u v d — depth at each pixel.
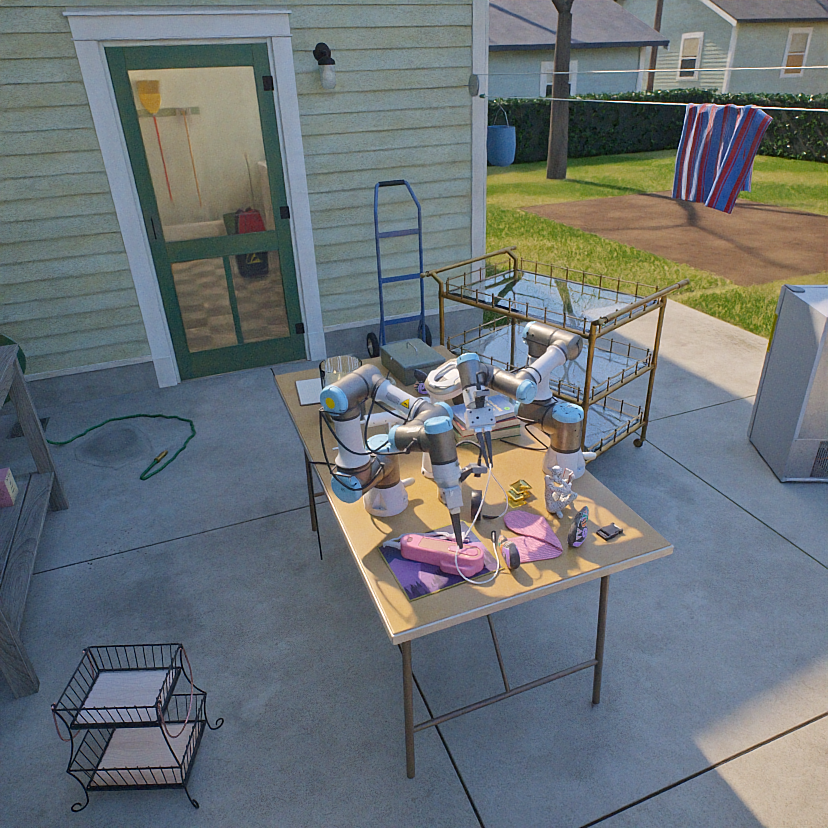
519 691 1.895
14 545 2.555
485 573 1.568
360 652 2.299
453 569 1.558
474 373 1.701
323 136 4.051
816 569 2.590
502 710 2.072
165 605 2.538
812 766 1.873
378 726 2.036
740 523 2.863
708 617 2.387
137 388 4.287
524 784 1.856
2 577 2.403
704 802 1.793
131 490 3.261
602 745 1.954
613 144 14.211
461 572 1.553
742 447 3.420
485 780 1.870
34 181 3.599
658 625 2.361
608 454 3.405
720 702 2.070
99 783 1.837
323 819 1.788
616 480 3.191
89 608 2.538
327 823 1.778
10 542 2.573
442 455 1.420
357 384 1.571
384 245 4.499
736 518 2.895
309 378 2.618
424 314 4.510
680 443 3.477
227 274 4.210
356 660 2.268
